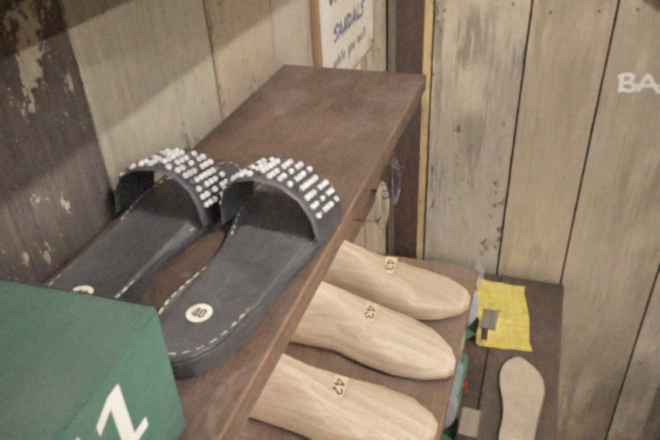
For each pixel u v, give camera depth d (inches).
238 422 14.80
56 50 18.15
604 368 65.90
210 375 15.49
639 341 62.61
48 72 17.98
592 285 60.80
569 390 69.20
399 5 52.04
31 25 17.17
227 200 19.91
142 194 22.21
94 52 19.71
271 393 27.22
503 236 61.01
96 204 20.79
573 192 56.07
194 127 26.04
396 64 54.95
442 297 33.32
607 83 50.03
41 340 11.51
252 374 15.44
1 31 16.27
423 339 30.66
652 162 52.32
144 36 21.99
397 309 33.26
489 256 62.91
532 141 54.70
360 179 23.06
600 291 60.87
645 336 62.05
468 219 61.32
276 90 30.65
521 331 56.50
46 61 17.85
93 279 17.86
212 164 21.03
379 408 27.09
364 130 26.45
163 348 12.62
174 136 24.71
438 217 62.35
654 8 46.08
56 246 19.30
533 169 56.11
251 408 15.46
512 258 62.07
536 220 58.85
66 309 12.20
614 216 56.09
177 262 19.42
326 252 19.56
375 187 54.73
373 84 30.63
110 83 20.64
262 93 30.42
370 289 33.51
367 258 33.75
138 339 11.66
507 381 51.39
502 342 55.31
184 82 24.83
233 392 15.00
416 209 62.67
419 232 64.11
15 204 17.53
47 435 9.74
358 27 43.92
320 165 24.11
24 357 11.17
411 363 29.73
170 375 13.05
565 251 59.71
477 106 54.65
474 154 57.27
